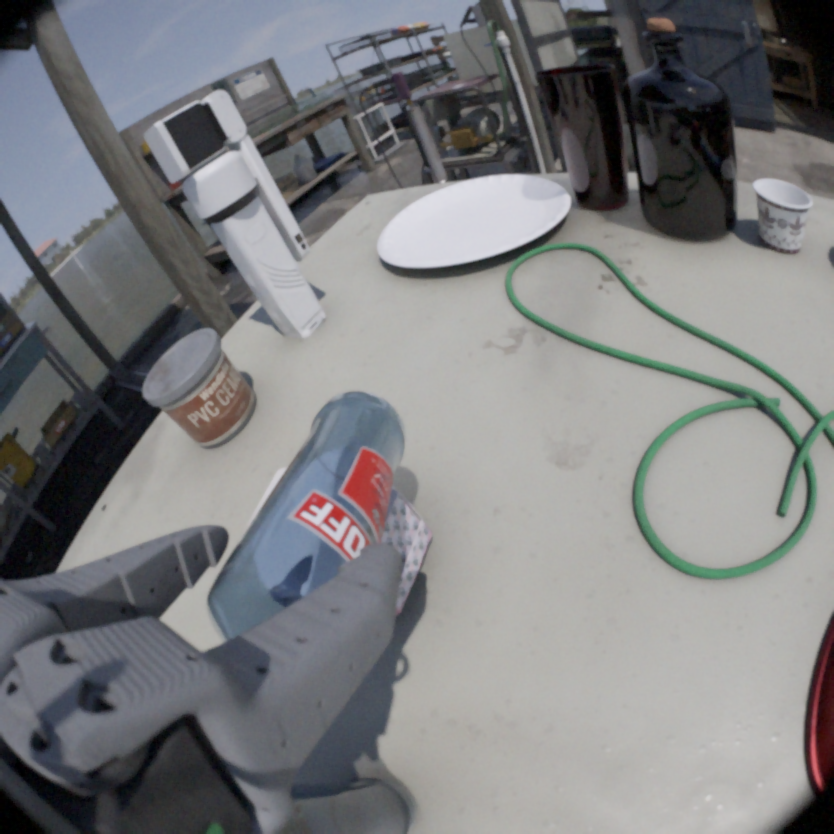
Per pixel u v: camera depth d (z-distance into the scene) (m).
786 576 0.149
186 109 0.267
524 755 0.150
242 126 0.313
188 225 3.068
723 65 2.090
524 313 0.338
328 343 0.412
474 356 0.330
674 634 0.161
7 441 1.767
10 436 1.816
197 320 2.955
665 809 0.104
